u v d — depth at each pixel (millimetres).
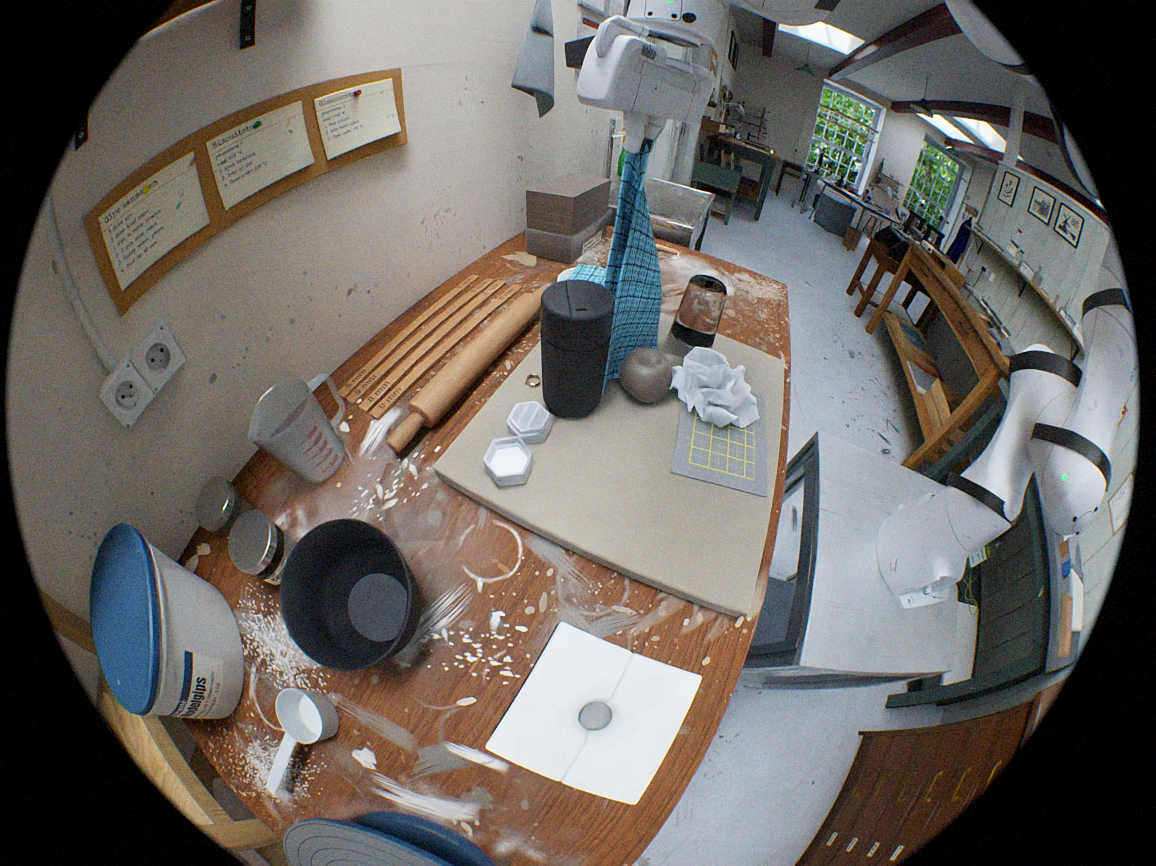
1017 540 542
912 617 281
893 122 2865
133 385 177
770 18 136
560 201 678
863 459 471
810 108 3695
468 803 172
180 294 229
